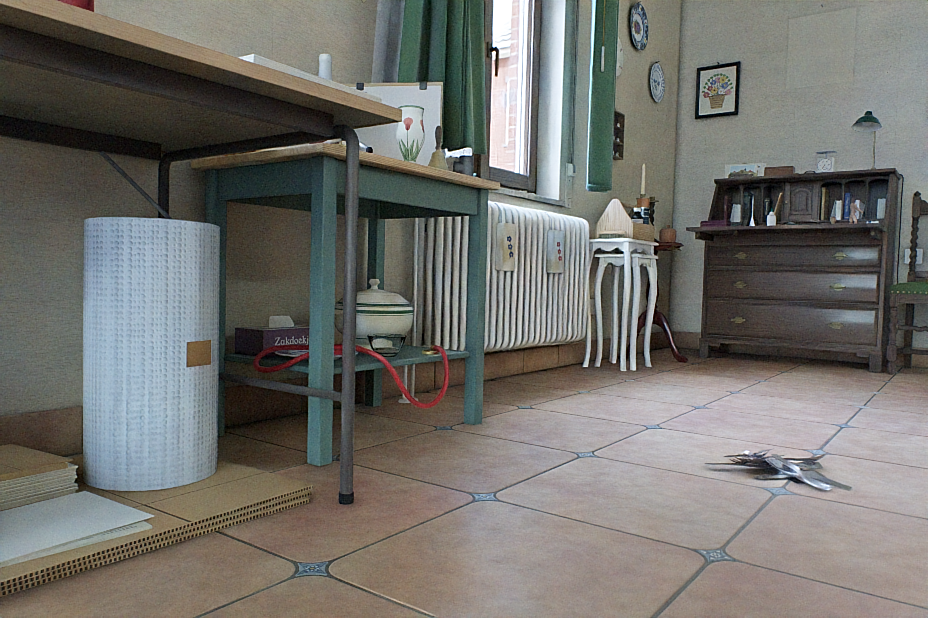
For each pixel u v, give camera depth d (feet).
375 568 3.404
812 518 4.309
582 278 10.951
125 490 4.196
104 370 4.180
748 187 14.236
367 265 7.592
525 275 9.633
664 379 10.363
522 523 4.087
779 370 11.836
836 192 13.458
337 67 7.304
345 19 7.362
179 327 4.266
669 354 14.028
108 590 3.099
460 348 8.494
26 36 2.868
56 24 2.799
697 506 4.483
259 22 6.501
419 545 3.711
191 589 3.130
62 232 5.194
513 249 9.019
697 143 15.119
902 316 12.941
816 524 4.202
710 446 6.153
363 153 5.281
